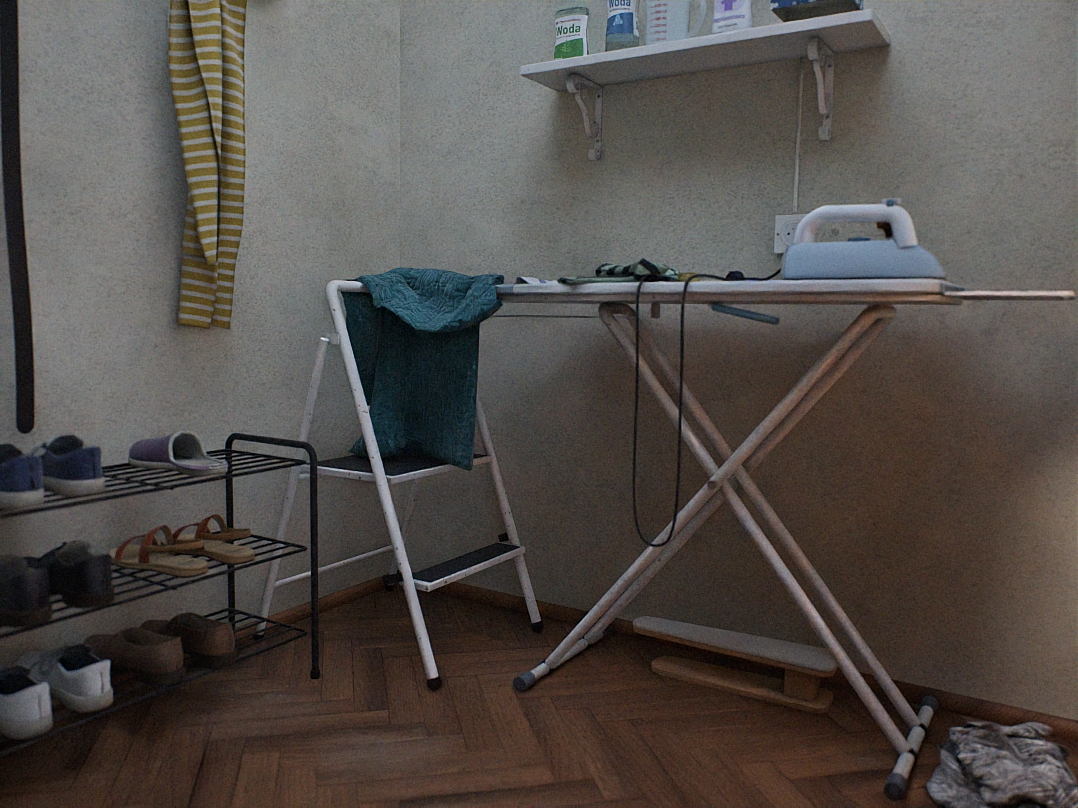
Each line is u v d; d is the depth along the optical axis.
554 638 2.196
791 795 1.492
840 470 1.918
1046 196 1.672
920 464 1.830
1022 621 1.750
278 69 2.126
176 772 1.532
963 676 1.817
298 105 2.186
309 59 2.206
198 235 1.883
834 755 1.631
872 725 1.754
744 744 1.668
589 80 2.096
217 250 1.882
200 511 2.023
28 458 1.384
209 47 1.812
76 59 1.708
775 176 1.945
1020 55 1.677
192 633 1.732
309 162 2.229
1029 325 1.704
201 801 1.443
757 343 1.996
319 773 1.536
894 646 1.886
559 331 2.275
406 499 2.603
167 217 1.899
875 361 1.862
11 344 1.642
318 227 2.270
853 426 1.896
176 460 1.772
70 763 1.556
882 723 1.608
